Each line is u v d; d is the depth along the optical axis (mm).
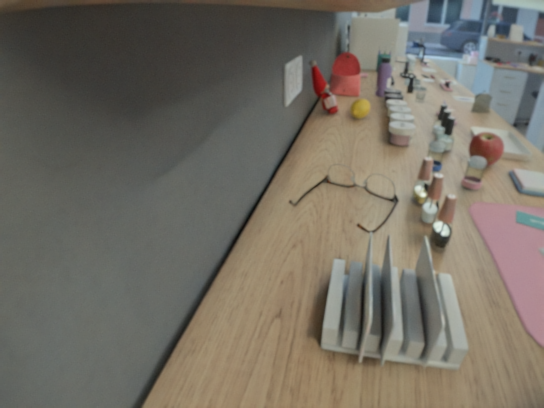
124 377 245
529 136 2852
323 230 459
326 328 285
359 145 743
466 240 435
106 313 220
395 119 777
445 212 392
